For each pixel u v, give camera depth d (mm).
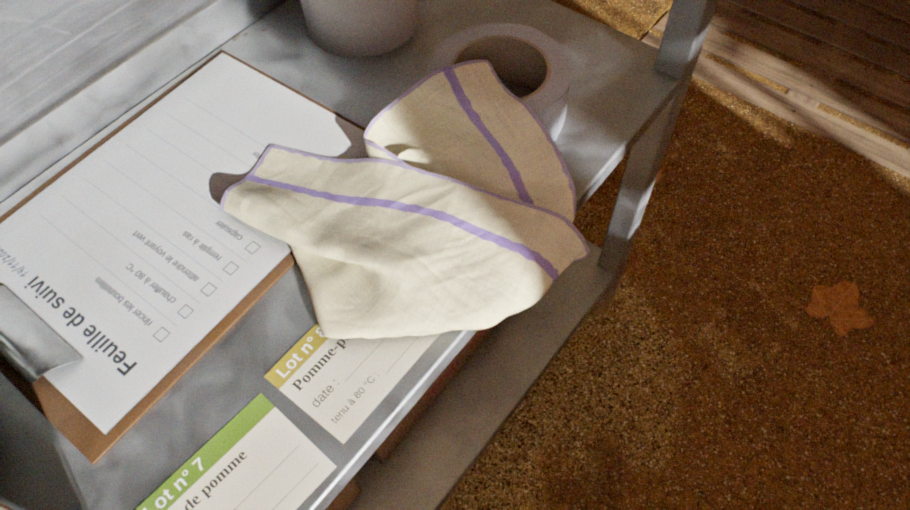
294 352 452
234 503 397
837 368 924
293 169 535
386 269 451
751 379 918
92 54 123
